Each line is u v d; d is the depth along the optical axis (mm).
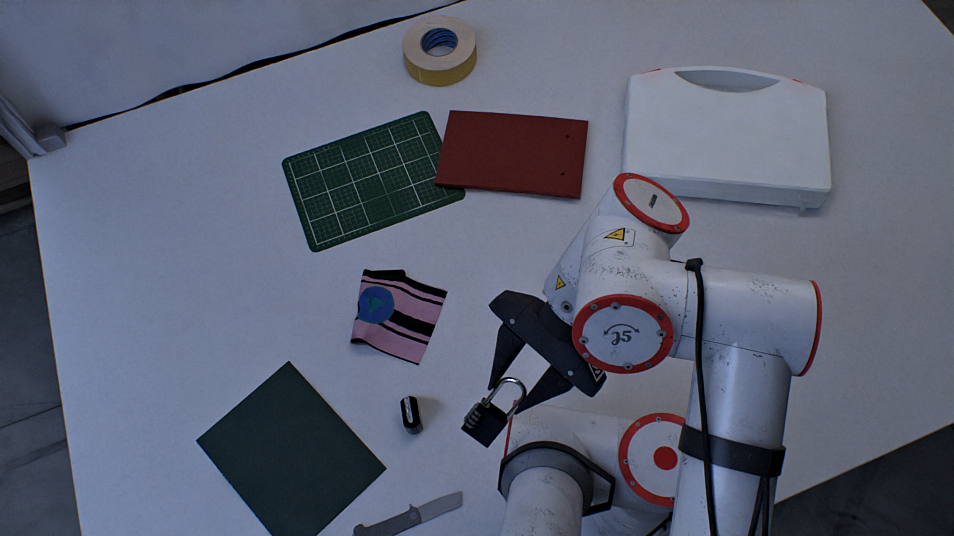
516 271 1301
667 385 1200
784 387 581
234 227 1365
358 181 1395
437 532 1116
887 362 1201
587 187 1371
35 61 1335
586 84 1476
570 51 1515
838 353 1211
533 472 892
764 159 1303
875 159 1372
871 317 1236
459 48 1468
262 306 1292
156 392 1231
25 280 2149
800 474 1130
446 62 1454
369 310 1239
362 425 1192
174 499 1153
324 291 1300
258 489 1151
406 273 1309
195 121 1477
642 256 611
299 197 1385
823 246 1298
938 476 1802
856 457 1137
